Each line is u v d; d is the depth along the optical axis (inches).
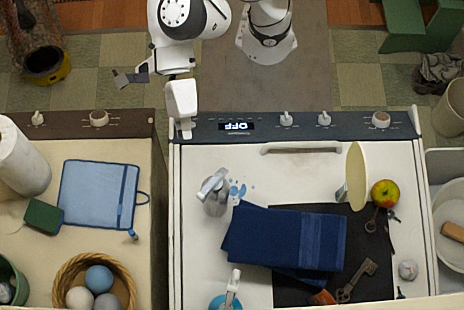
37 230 51.63
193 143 55.11
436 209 69.35
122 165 53.94
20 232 51.50
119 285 49.81
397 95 99.21
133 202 52.36
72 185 52.69
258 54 61.48
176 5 38.38
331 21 104.44
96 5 104.97
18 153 44.14
